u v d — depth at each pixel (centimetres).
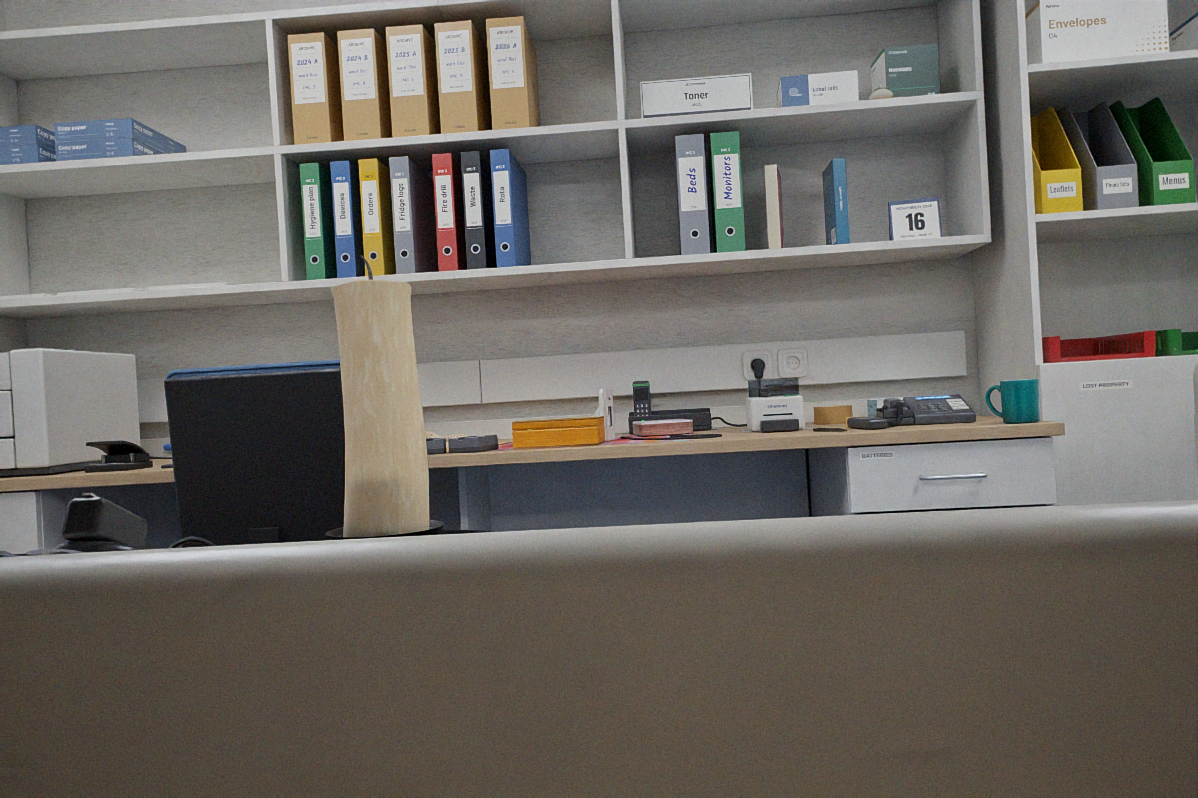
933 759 13.9
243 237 292.9
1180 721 13.6
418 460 49.8
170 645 14.7
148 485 273.0
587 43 285.2
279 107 261.4
